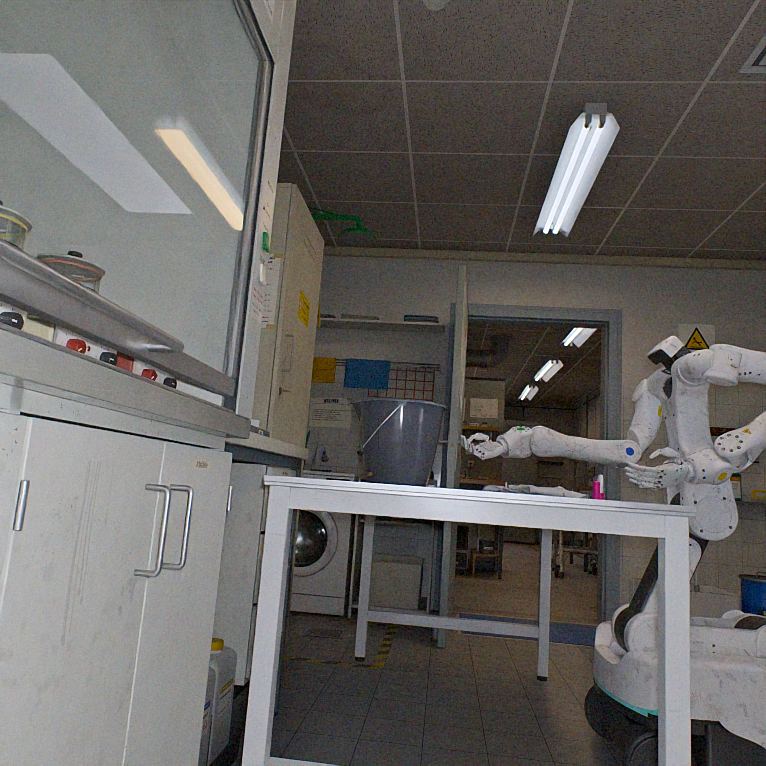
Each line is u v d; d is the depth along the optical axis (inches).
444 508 51.33
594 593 217.54
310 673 103.18
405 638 132.06
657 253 173.02
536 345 287.61
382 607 148.07
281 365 95.99
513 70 103.01
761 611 139.12
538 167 132.65
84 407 30.83
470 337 281.87
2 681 24.89
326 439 176.63
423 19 93.30
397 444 79.52
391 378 173.28
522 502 50.40
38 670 27.11
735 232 156.51
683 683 47.28
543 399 442.88
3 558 24.56
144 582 36.42
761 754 65.10
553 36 94.79
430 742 78.61
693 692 66.63
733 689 66.99
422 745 77.50
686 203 143.52
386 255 182.67
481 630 110.96
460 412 146.27
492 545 241.17
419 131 122.60
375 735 79.53
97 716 32.11
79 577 29.81
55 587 27.99
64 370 25.83
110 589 32.69
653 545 163.36
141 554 35.86
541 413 461.19
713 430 166.24
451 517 51.15
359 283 183.65
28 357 23.59
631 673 69.91
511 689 102.60
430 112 116.15
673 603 48.31
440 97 111.50
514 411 463.36
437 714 88.62
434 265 182.36
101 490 31.31
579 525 50.01
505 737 82.04
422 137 124.61
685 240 163.32
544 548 112.24
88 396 27.82
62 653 28.79
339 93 112.51
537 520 50.41
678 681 47.34
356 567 153.72
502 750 77.79
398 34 96.67
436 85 108.27
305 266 107.74
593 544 271.31
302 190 151.20
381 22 94.54
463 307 138.76
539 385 389.00
